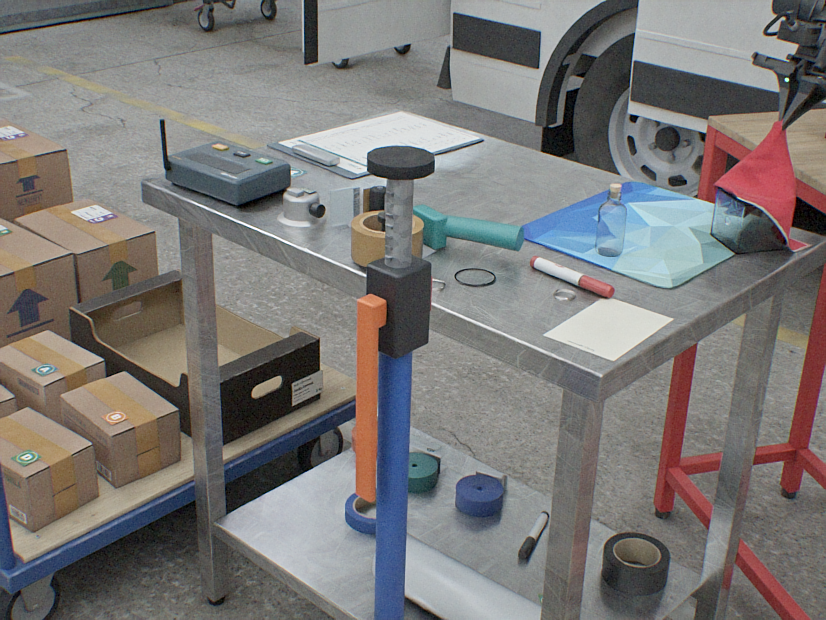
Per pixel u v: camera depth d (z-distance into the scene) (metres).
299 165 1.995
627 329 1.475
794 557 2.463
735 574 2.408
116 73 5.692
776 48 3.322
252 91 5.477
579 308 1.528
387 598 1.443
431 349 3.246
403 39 4.140
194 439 2.124
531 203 1.864
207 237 1.952
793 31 1.612
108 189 4.284
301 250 1.681
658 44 3.575
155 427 2.274
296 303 3.482
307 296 3.526
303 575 2.052
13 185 3.002
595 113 3.931
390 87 5.601
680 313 1.523
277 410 2.491
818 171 1.934
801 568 2.431
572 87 5.688
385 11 4.029
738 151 2.115
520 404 2.994
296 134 4.919
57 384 2.395
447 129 2.181
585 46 3.968
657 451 2.814
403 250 1.246
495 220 1.795
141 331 2.795
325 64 5.950
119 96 5.344
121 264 2.865
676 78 3.556
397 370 1.303
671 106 3.602
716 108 3.498
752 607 2.318
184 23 6.675
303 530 2.166
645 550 2.093
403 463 1.362
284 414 2.512
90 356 2.481
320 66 5.912
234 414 2.399
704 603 2.054
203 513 2.184
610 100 3.889
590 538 2.168
